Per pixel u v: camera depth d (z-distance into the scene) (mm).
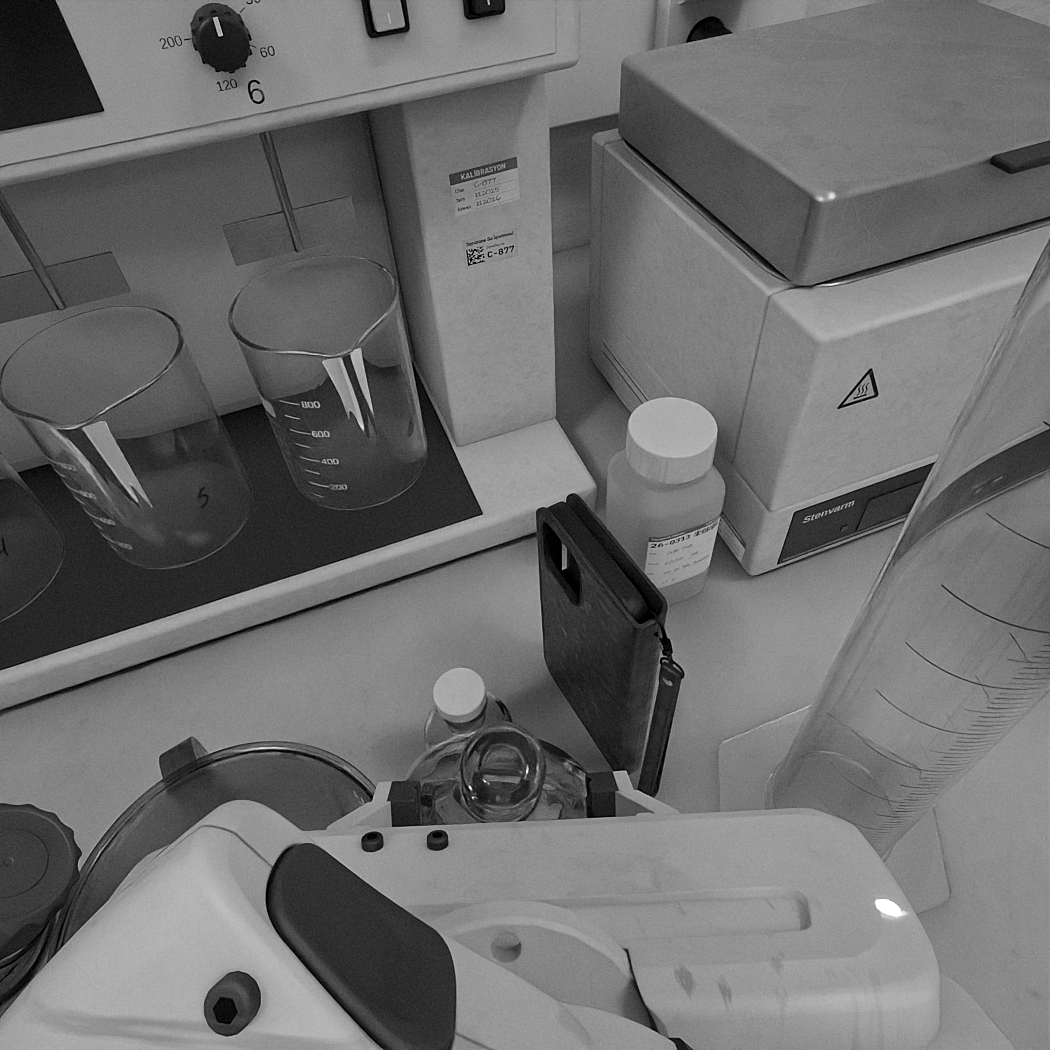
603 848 203
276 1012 89
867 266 405
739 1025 150
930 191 383
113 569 527
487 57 353
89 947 96
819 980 154
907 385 429
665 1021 149
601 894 184
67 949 99
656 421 442
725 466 510
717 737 463
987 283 397
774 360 418
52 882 300
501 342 531
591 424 655
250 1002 87
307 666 514
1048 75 439
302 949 93
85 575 525
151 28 301
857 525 526
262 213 529
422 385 638
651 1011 150
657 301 532
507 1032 103
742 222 429
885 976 155
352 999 91
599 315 642
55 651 485
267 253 443
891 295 396
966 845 413
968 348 425
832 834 205
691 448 426
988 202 404
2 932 280
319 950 94
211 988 88
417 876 194
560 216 816
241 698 501
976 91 431
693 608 525
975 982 372
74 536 550
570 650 431
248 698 501
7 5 281
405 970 103
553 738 469
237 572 518
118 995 92
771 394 431
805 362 392
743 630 511
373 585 541
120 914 96
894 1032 151
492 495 553
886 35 497
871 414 437
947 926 388
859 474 479
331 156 519
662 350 548
